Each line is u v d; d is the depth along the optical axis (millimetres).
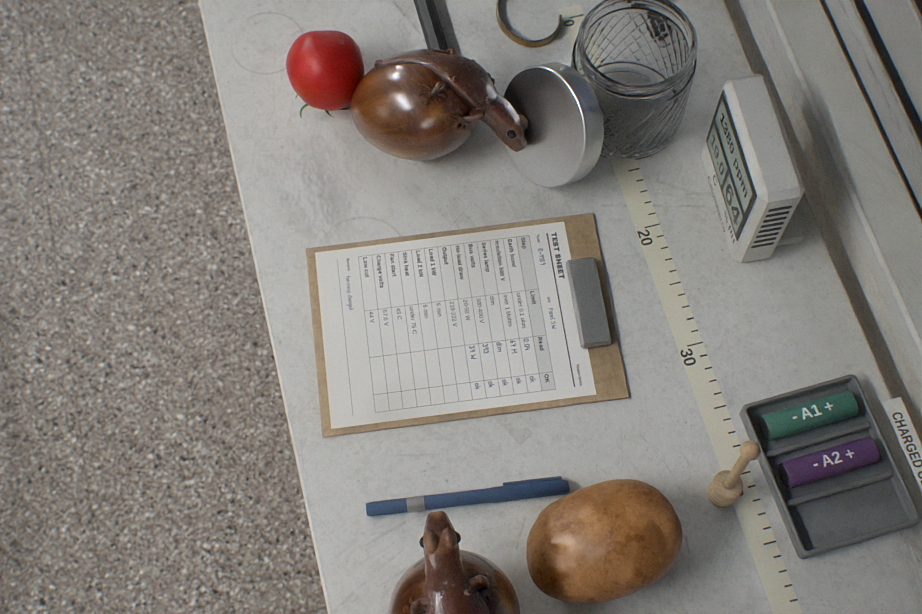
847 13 909
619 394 872
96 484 1743
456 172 950
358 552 834
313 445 864
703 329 894
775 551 828
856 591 817
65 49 2040
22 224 1911
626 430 864
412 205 939
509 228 926
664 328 894
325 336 893
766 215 839
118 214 1915
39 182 1940
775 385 875
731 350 887
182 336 1831
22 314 1850
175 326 1837
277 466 1748
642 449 859
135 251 1889
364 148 960
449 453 860
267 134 967
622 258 918
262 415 1779
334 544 836
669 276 911
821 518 833
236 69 991
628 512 773
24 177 1944
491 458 858
